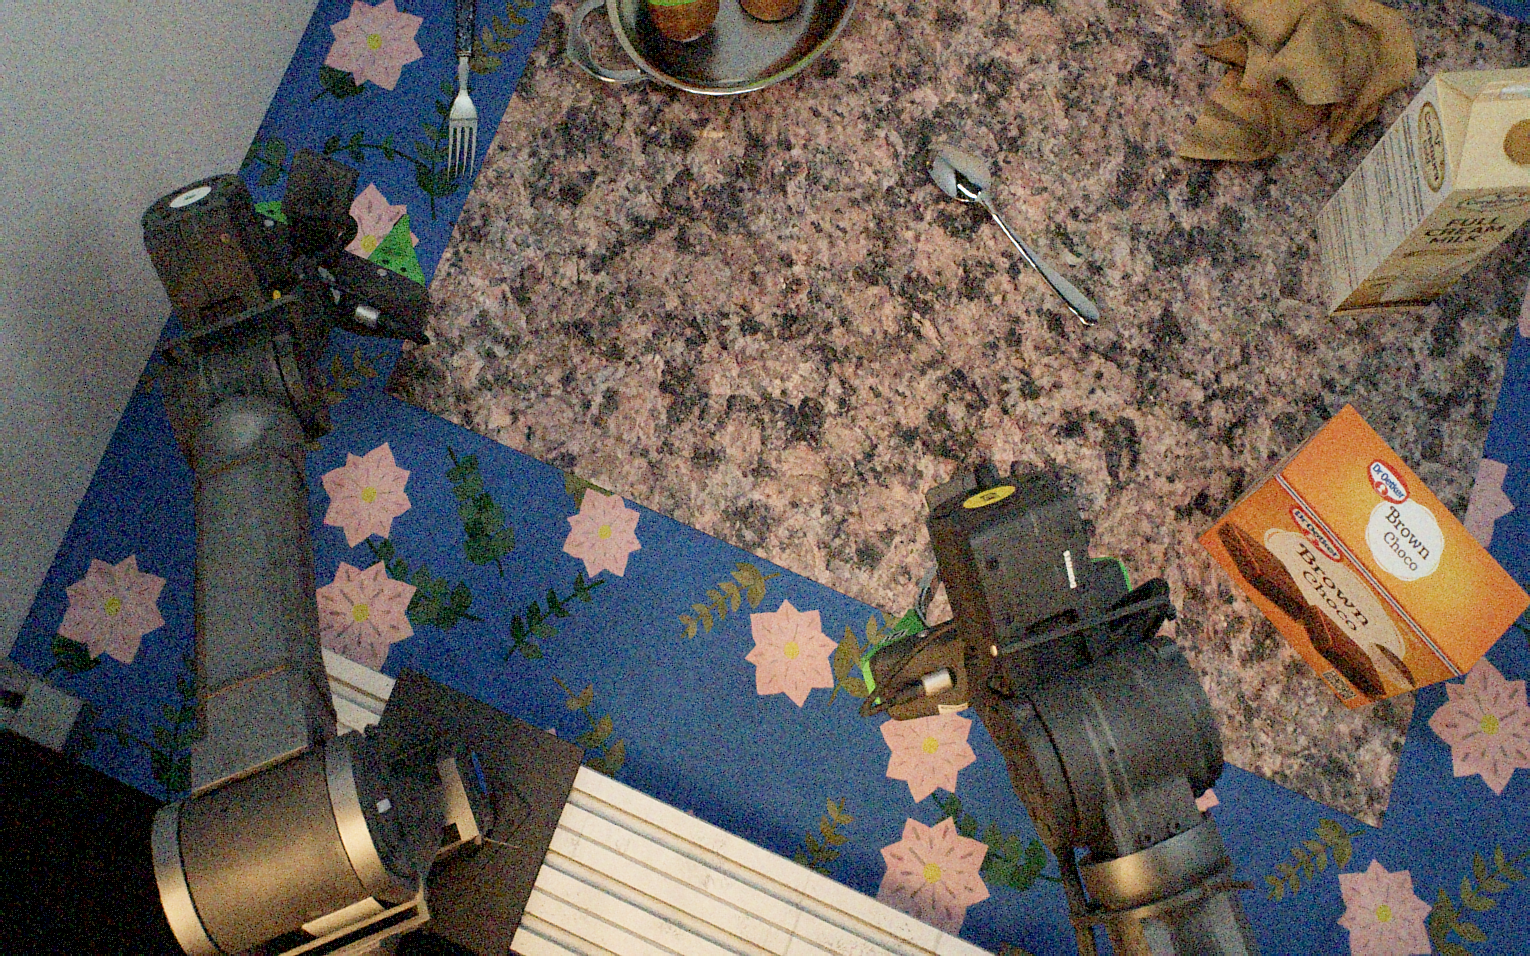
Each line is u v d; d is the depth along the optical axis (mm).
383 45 1184
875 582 1087
